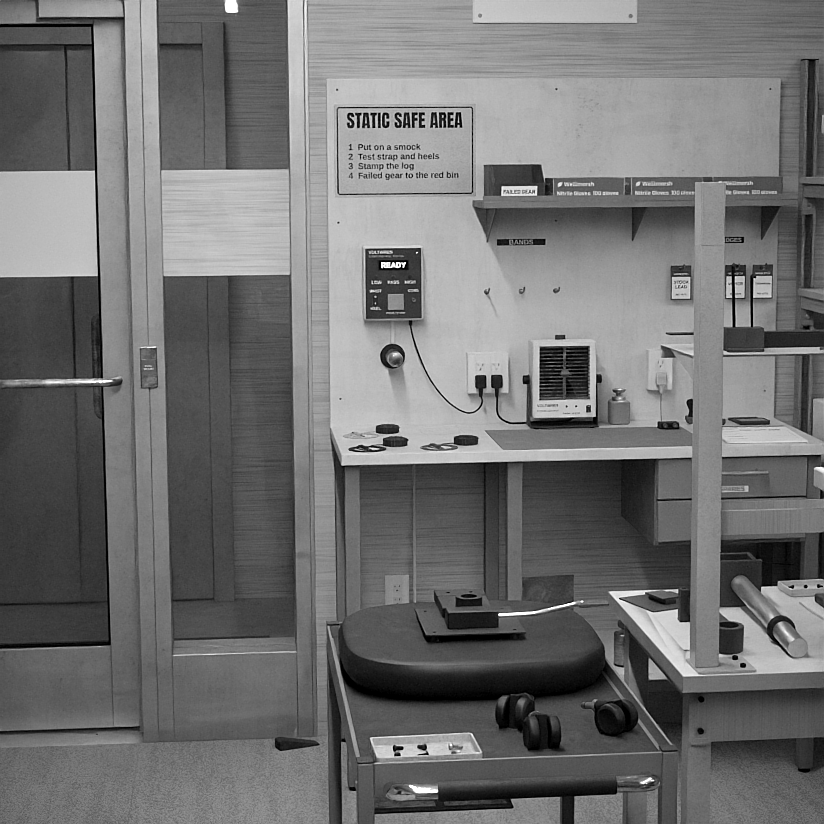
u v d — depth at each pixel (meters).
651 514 4.955
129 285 5.283
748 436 5.006
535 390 5.198
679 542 4.938
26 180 5.253
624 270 5.301
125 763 5.184
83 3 5.130
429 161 5.204
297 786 4.987
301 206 5.201
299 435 5.288
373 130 5.177
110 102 5.228
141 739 5.386
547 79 5.205
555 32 5.211
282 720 5.397
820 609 3.429
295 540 5.329
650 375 5.314
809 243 5.353
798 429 5.386
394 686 3.073
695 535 3.026
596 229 5.277
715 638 3.041
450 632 3.195
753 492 4.920
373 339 5.257
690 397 5.370
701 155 5.277
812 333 3.157
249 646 5.431
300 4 5.125
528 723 2.822
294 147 5.177
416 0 5.162
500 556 5.402
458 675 3.064
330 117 5.161
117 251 5.287
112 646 5.441
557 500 5.396
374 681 3.090
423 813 4.775
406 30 5.171
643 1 5.224
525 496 5.385
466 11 5.179
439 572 5.391
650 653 3.249
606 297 5.306
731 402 5.384
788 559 5.450
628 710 2.904
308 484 5.310
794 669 3.051
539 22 5.199
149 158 5.142
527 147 5.226
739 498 4.928
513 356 5.303
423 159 5.202
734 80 5.257
